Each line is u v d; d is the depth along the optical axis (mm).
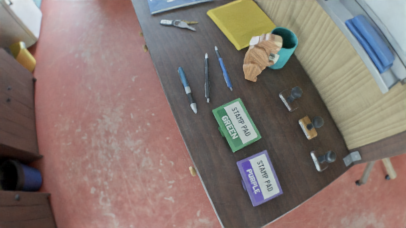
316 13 416
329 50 429
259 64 468
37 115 1337
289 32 483
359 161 438
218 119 472
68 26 1668
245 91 517
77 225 1075
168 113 1383
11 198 723
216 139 472
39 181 1130
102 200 1156
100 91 1426
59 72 1480
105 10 1733
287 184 438
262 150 466
